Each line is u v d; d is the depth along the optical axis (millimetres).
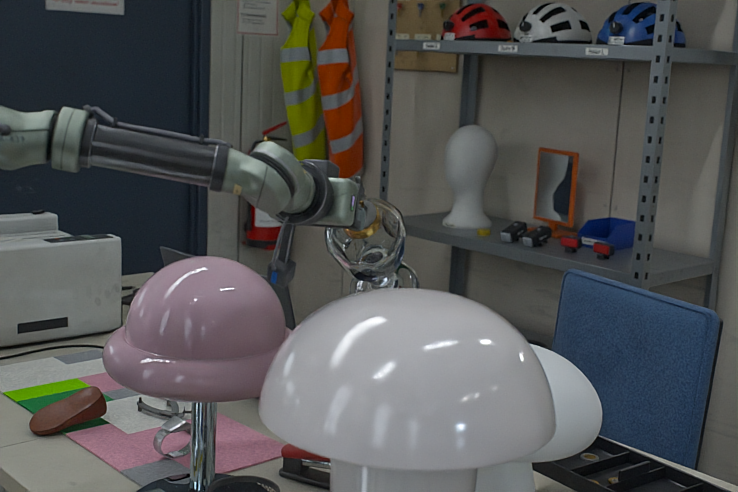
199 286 1159
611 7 3033
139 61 3747
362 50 3869
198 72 3890
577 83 3150
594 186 3139
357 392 878
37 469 1375
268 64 4089
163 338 1142
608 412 2095
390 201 3832
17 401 1620
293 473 1382
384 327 915
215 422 1253
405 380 875
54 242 1922
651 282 2595
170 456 1423
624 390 2062
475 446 871
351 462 870
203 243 4022
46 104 3529
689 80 2865
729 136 2738
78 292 1966
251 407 1653
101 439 1481
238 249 4148
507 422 890
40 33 3471
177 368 1122
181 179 983
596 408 1173
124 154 962
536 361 967
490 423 880
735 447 2866
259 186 983
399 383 874
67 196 3643
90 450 1441
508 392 900
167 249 1711
